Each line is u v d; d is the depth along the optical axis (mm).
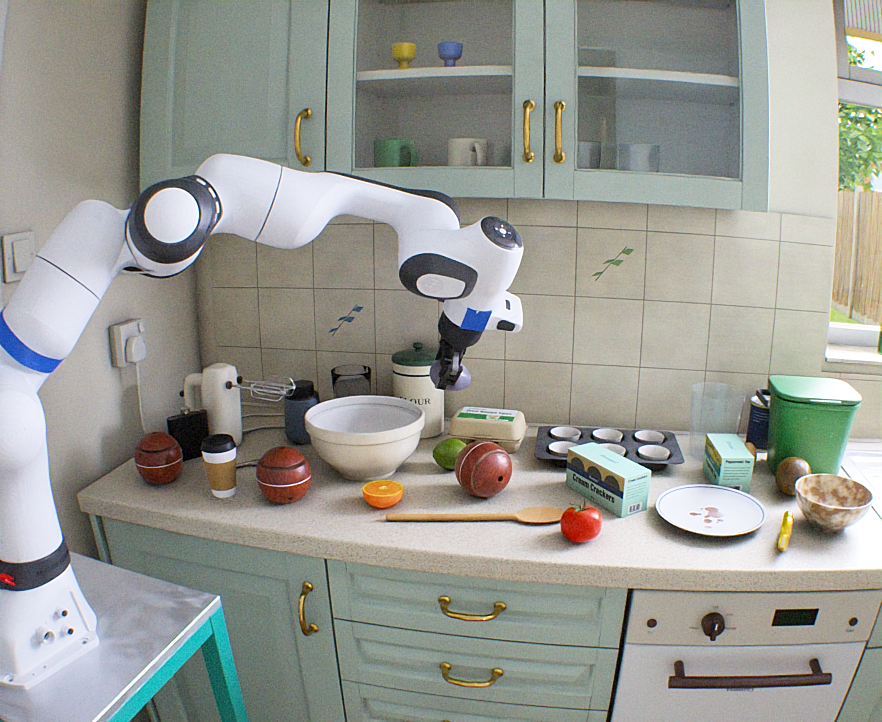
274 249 1586
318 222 896
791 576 933
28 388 670
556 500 1202
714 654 1017
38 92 989
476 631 1091
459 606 1086
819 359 1425
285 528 1078
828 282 1378
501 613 1080
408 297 1559
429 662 1127
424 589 1091
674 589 971
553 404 1564
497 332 1544
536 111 1119
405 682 1149
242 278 1620
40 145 1027
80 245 719
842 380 1426
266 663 1202
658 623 1014
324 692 1193
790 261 1384
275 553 1122
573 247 1466
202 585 1178
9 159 951
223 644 933
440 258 963
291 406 1411
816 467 1234
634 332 1489
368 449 1205
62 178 1107
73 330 736
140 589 919
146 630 822
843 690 997
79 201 1170
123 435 1381
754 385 1469
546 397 1563
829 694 1003
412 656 1132
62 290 707
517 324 1100
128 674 724
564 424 1572
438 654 1126
